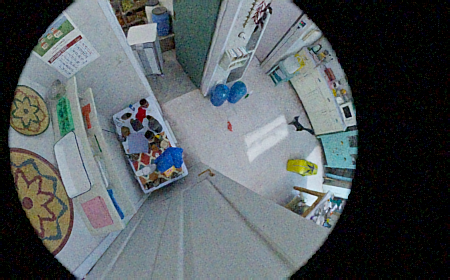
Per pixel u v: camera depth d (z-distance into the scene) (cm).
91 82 70.2
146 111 123.1
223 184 69.9
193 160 203.1
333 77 120.7
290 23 108.9
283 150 205.4
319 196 126.2
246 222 32.6
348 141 121.1
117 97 103.8
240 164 202.6
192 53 153.0
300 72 177.9
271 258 16.2
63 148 47.4
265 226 25.5
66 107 49.1
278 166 202.1
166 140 119.9
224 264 21.0
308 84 172.7
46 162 36.8
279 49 156.5
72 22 28.6
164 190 132.6
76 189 45.4
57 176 40.6
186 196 83.3
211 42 110.1
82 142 48.0
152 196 128.9
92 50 49.1
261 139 207.4
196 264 24.6
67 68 48.2
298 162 174.9
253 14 60.8
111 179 61.9
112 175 62.1
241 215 36.9
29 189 24.2
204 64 149.8
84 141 48.0
